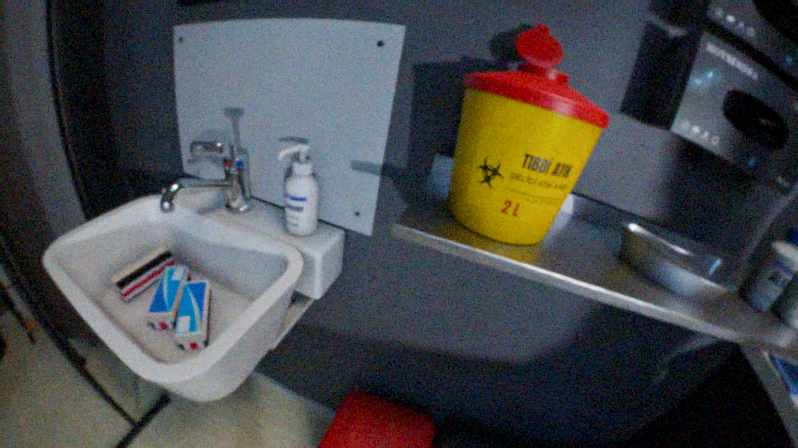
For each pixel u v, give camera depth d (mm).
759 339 184
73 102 713
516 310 497
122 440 612
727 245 312
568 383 540
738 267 308
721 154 221
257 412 894
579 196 376
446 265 501
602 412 552
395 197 473
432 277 522
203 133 290
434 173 425
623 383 494
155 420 739
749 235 289
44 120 369
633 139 316
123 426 669
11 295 705
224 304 472
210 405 862
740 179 269
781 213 250
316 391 906
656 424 519
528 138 218
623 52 274
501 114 222
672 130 237
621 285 243
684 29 222
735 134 205
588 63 297
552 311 474
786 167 184
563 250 285
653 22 241
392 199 476
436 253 496
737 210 286
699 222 320
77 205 492
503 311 507
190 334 364
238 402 906
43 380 637
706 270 278
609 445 606
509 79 212
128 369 856
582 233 335
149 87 543
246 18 403
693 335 393
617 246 322
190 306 406
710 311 222
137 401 767
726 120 204
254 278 474
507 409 641
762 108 197
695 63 196
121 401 740
